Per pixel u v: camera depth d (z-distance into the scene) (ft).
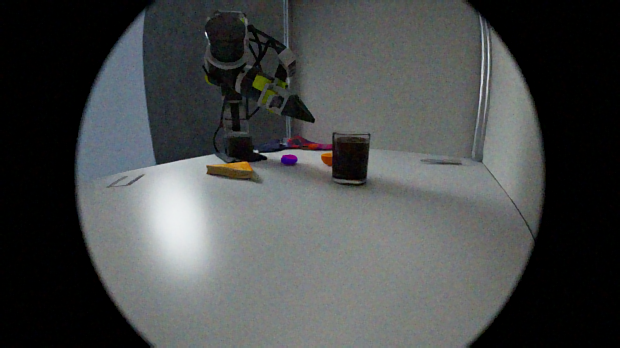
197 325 0.428
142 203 1.095
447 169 1.807
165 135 9.092
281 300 0.514
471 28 1.959
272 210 1.031
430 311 0.461
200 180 1.524
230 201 1.142
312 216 0.967
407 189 1.313
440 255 0.669
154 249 0.698
